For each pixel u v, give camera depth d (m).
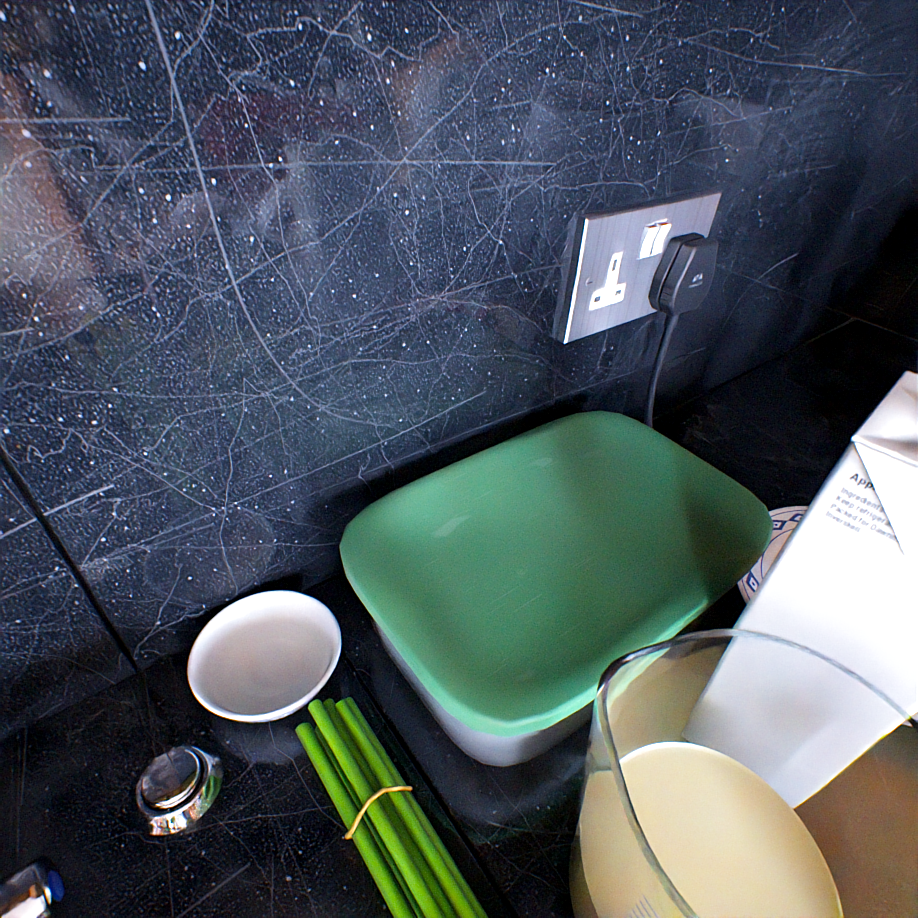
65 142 0.191
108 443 0.254
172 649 0.346
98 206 0.205
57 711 0.318
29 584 0.268
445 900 0.245
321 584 0.430
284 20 0.209
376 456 0.363
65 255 0.207
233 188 0.228
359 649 0.360
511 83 0.278
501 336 0.373
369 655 0.357
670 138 0.368
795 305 0.642
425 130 0.264
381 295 0.299
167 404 0.260
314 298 0.276
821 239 0.589
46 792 0.290
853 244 0.647
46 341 0.218
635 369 0.502
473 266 0.326
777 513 0.452
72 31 0.179
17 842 0.274
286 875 0.268
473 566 0.316
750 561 0.329
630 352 0.481
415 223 0.288
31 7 0.172
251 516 0.327
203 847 0.275
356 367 0.315
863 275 0.722
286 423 0.306
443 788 0.300
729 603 0.403
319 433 0.324
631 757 0.268
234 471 0.303
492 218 0.315
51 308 0.213
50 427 0.236
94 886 0.262
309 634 0.355
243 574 0.348
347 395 0.321
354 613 0.380
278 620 0.360
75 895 0.260
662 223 0.397
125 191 0.208
